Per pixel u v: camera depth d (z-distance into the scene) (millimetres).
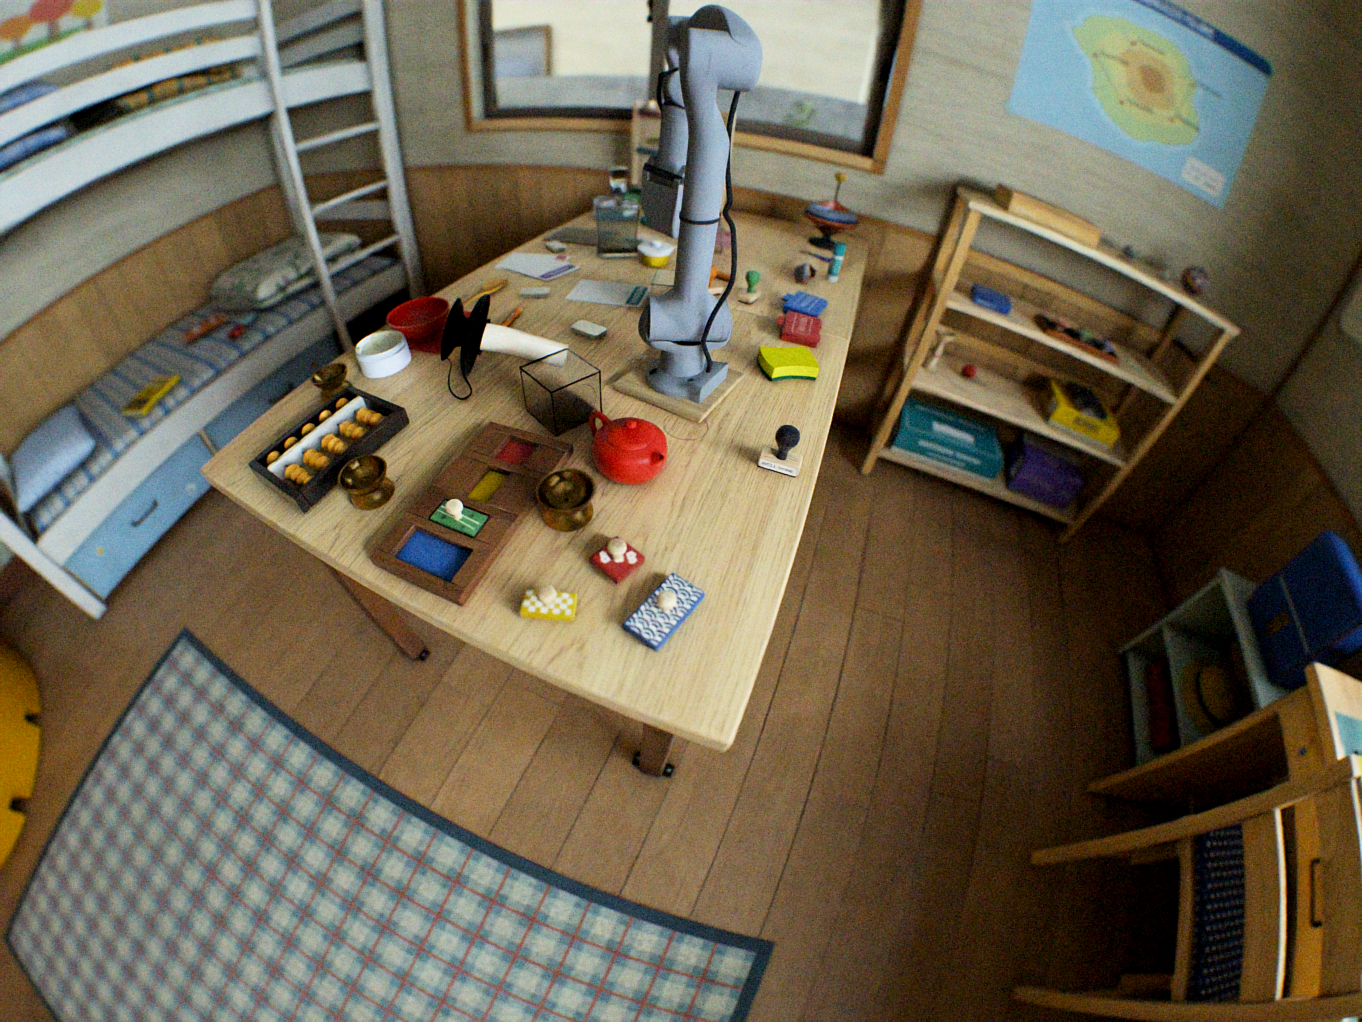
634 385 714
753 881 845
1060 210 897
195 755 844
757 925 776
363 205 1873
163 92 732
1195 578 1228
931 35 849
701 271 572
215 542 1309
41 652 873
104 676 906
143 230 1311
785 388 752
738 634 466
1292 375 857
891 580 1404
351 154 1729
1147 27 530
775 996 662
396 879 770
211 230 1650
